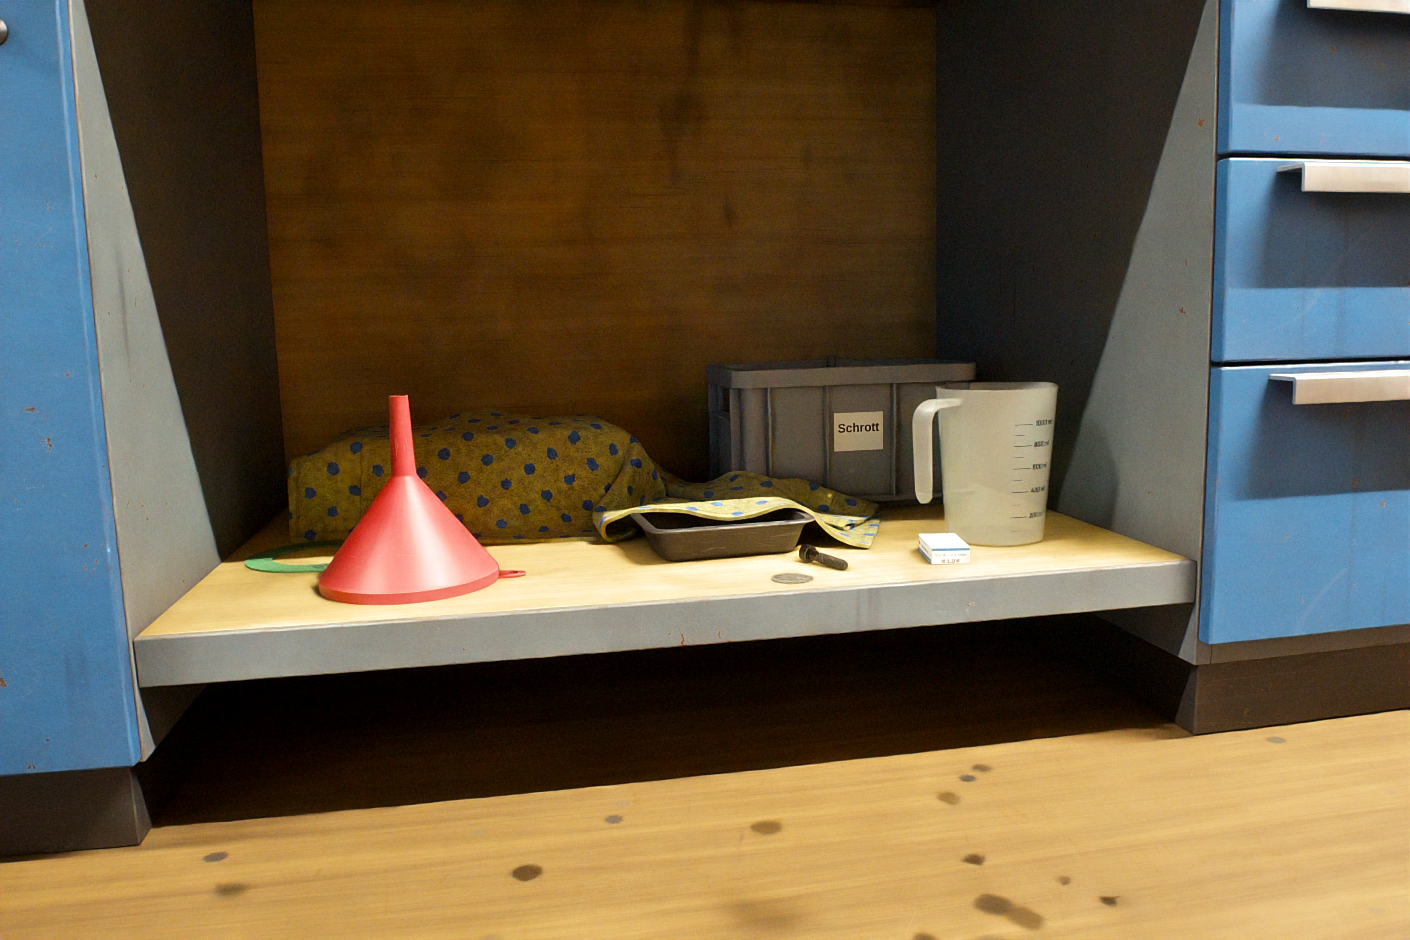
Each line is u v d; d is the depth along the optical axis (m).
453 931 0.712
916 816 0.861
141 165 0.867
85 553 0.762
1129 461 1.054
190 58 1.020
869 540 1.060
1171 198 0.963
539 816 0.879
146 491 0.845
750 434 1.215
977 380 1.391
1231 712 1.005
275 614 0.856
